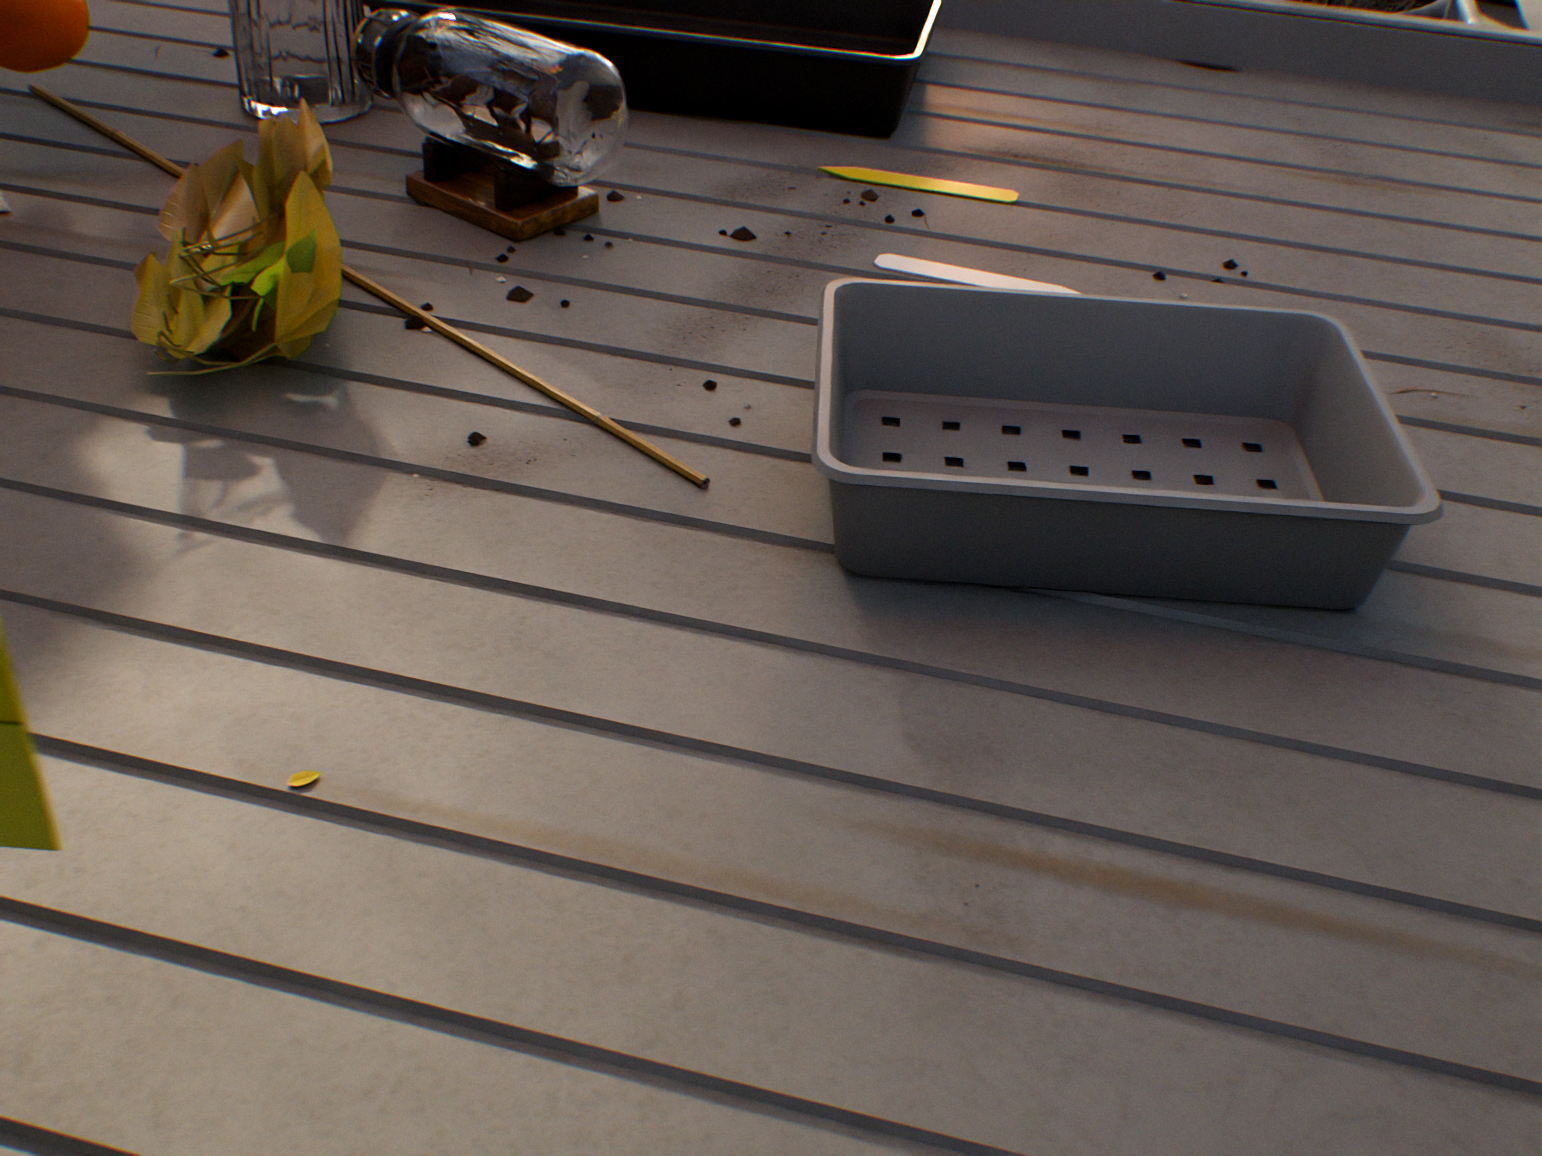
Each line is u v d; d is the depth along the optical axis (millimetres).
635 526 638
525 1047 435
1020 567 607
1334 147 1042
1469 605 625
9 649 554
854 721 548
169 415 687
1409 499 595
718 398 726
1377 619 614
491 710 547
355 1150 402
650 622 593
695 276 829
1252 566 600
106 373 713
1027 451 695
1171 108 1087
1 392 700
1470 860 510
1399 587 633
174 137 944
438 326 760
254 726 529
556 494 655
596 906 473
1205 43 1167
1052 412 724
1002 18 1193
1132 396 724
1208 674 580
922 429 705
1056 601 612
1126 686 572
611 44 997
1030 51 1173
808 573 618
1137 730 553
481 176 888
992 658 581
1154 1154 415
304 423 688
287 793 505
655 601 598
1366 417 646
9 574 589
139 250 817
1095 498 574
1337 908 489
